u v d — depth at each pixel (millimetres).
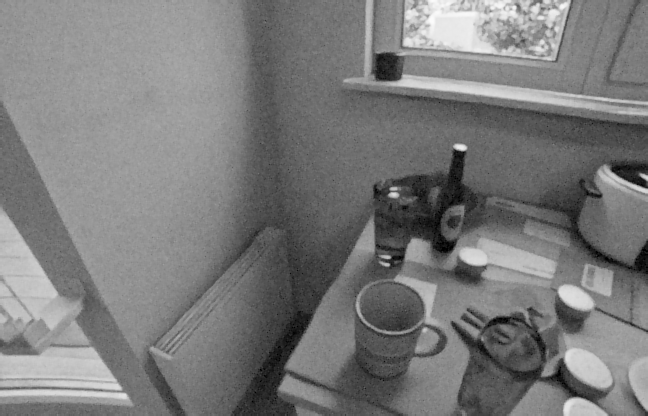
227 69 771
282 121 1039
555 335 437
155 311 669
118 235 557
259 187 1020
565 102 690
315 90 950
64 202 453
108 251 540
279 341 1288
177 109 646
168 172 654
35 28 383
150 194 617
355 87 823
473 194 780
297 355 438
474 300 529
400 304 430
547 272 583
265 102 965
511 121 794
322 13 837
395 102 884
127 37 503
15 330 438
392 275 590
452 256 639
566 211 790
